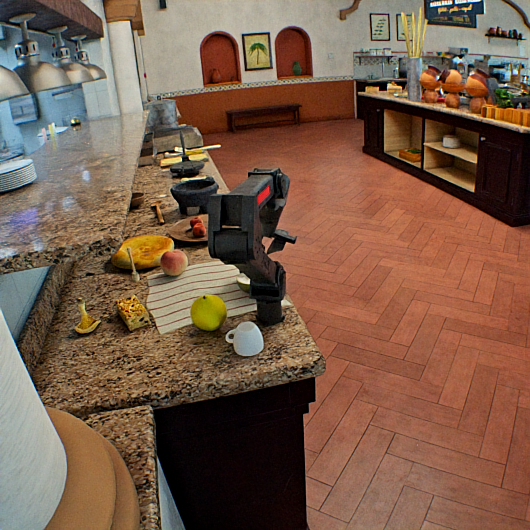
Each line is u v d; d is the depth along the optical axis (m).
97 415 0.783
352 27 8.858
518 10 9.254
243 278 1.173
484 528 1.325
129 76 3.778
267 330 1.030
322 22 8.688
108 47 3.497
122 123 2.753
